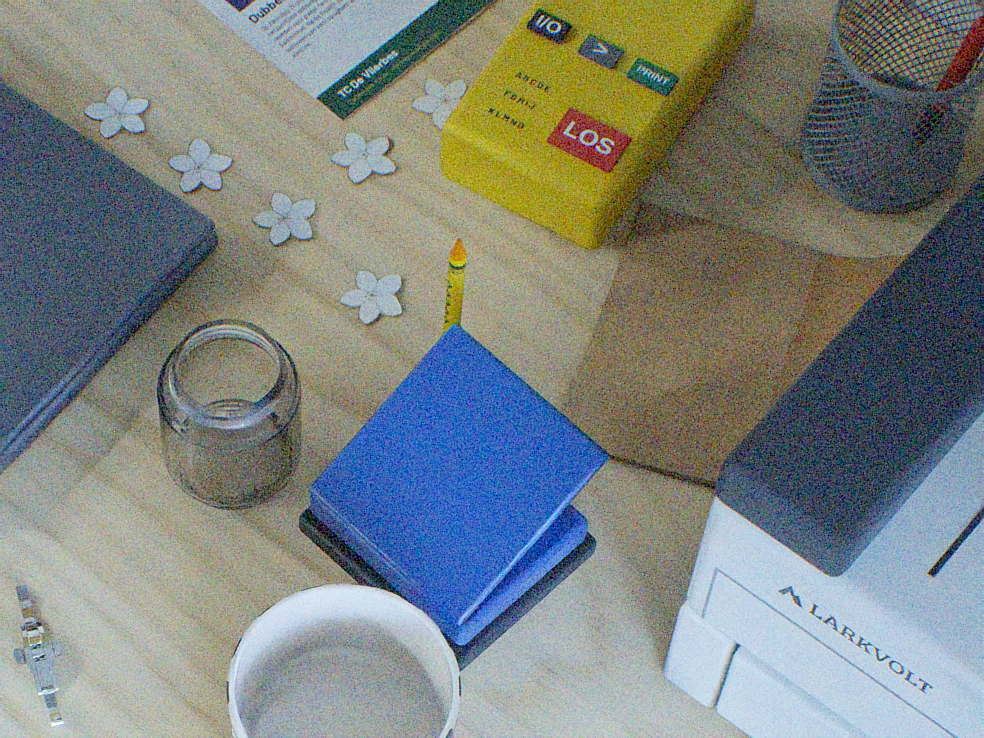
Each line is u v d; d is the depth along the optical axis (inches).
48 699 51.08
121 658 51.47
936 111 53.84
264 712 50.78
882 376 44.74
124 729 50.88
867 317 45.21
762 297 54.52
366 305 54.59
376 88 56.76
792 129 56.38
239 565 52.27
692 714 50.98
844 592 44.57
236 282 54.88
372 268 55.01
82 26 57.49
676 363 53.90
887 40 57.30
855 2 57.71
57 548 52.43
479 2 57.64
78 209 54.35
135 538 52.52
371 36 57.30
